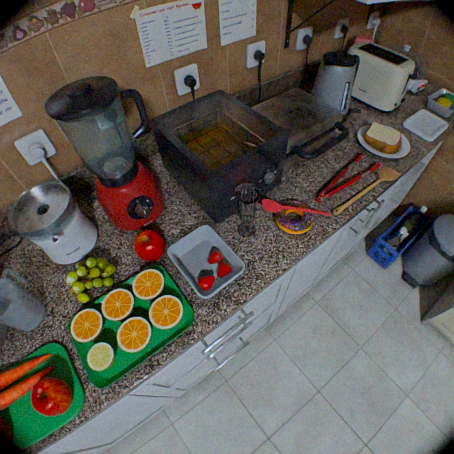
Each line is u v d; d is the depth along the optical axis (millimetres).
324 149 766
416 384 1231
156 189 707
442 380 1226
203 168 598
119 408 714
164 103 830
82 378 529
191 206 782
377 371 1285
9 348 562
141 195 659
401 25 1137
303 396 1245
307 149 840
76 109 445
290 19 887
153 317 564
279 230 723
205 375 1197
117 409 708
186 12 671
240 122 771
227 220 749
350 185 806
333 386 1262
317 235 710
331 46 1123
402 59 927
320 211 726
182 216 762
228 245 702
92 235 693
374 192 788
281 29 902
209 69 845
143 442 1149
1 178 652
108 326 590
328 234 711
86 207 796
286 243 700
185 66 784
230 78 922
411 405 1178
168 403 1118
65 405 463
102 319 567
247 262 672
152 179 692
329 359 1335
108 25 582
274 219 745
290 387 1271
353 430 1143
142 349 561
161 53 712
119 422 842
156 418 1209
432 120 981
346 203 753
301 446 1122
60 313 611
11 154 632
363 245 1705
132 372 537
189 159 618
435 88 1150
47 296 636
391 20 1160
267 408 1223
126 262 685
